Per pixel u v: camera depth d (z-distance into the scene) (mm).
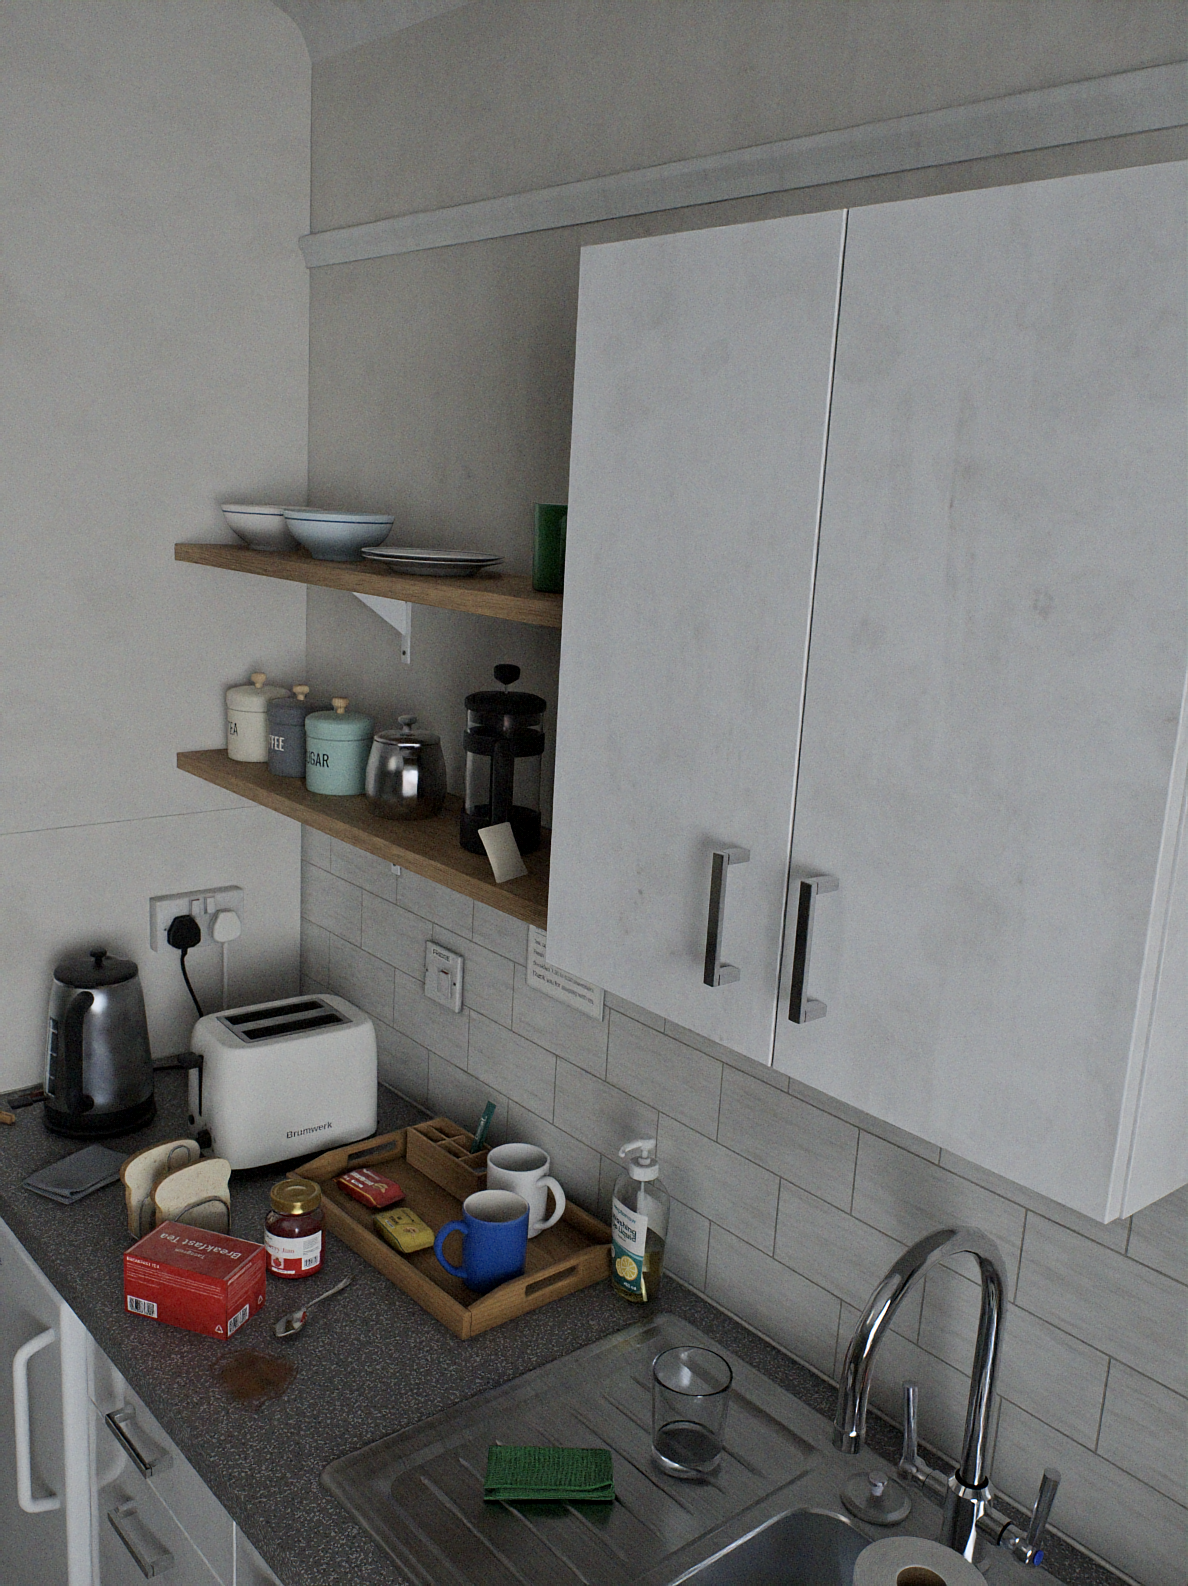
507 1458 1351
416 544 1991
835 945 1065
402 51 1896
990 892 953
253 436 2134
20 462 1924
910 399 963
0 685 1967
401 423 1989
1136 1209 932
